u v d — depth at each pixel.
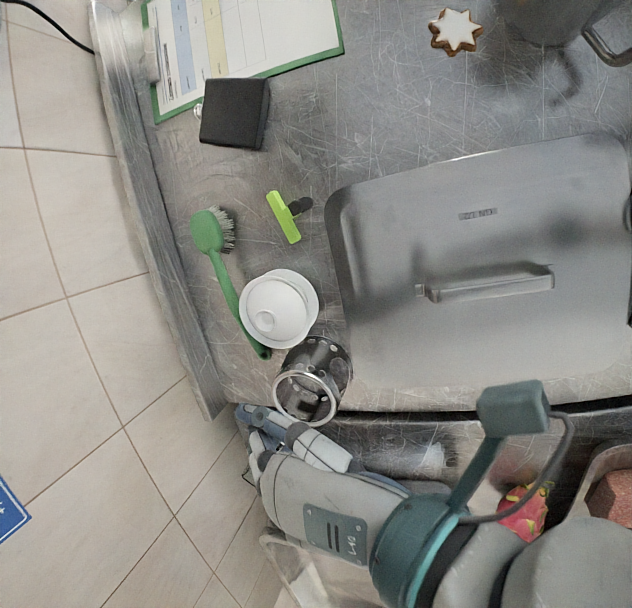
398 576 0.086
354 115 0.294
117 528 0.317
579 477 0.282
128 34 0.378
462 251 0.257
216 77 0.341
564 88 0.194
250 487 0.619
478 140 0.249
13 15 0.249
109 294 0.385
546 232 0.217
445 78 0.243
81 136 0.361
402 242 0.280
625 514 0.218
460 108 0.247
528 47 0.196
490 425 0.091
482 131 0.245
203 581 0.421
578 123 0.198
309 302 0.373
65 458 0.285
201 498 0.473
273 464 0.165
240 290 0.433
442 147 0.267
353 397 0.406
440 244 0.264
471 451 0.349
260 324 0.329
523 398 0.081
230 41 0.318
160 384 0.445
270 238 0.386
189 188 0.417
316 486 0.142
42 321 0.294
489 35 0.209
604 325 0.208
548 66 0.194
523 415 0.081
